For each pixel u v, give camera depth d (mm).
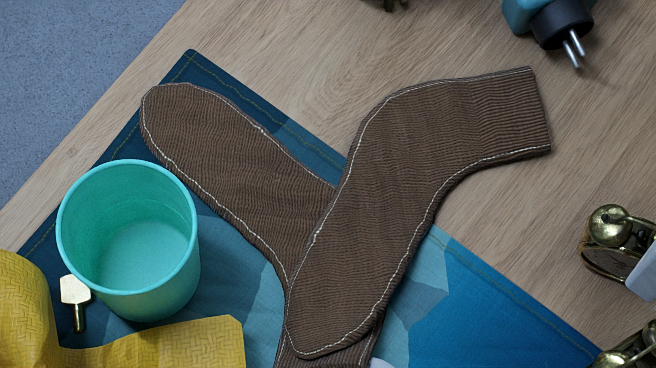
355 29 890
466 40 889
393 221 839
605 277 844
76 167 861
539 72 883
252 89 877
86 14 1868
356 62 884
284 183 847
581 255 825
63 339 827
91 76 1842
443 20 893
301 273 823
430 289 840
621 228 782
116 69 1845
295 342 810
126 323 832
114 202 808
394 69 883
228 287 839
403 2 885
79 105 1829
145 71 880
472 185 861
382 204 842
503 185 861
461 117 863
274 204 845
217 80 878
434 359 828
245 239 848
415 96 868
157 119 861
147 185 790
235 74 880
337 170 861
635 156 867
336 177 860
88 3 1872
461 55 886
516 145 858
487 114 865
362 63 883
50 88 1836
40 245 845
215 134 857
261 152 855
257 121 870
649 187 862
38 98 1832
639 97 879
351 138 869
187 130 858
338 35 889
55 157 863
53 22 1864
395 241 833
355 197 840
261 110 872
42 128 1819
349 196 840
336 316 812
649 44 890
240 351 790
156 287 738
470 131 862
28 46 1853
